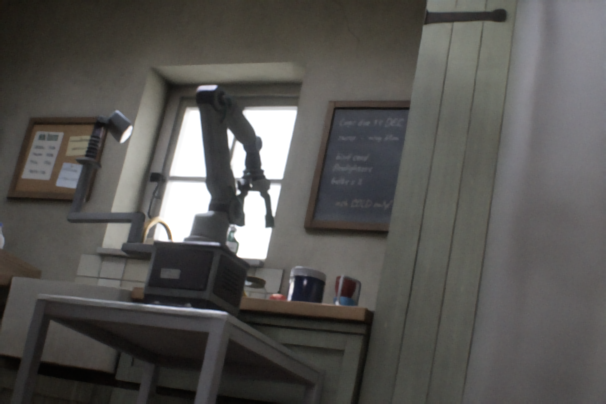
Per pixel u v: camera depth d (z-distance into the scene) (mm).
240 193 2833
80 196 2840
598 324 371
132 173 3979
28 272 3716
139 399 2798
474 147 2778
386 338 2667
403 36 3646
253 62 3866
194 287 2466
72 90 4187
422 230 2745
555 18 431
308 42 3801
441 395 2549
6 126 4265
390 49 3646
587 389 364
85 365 2941
